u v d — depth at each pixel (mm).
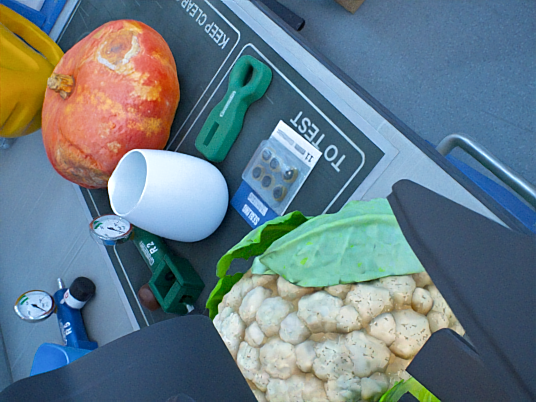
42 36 845
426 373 203
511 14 1377
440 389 200
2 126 694
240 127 546
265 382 316
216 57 603
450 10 1496
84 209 720
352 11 1711
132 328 597
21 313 632
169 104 586
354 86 469
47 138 610
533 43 1323
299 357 305
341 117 468
